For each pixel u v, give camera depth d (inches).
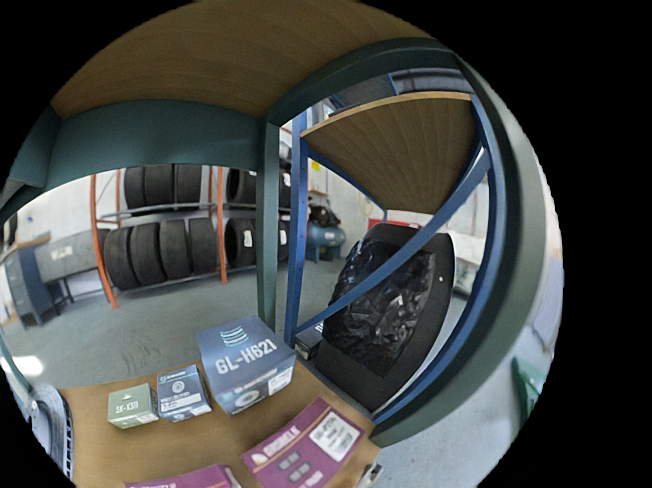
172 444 4.21
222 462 4.10
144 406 5.13
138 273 32.96
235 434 6.28
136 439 3.15
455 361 2.45
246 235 53.89
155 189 29.30
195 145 6.76
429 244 8.96
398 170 11.99
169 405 5.95
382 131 6.49
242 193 48.00
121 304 32.52
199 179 35.83
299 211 13.82
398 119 4.30
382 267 8.49
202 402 6.98
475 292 3.17
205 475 2.34
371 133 7.34
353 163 14.31
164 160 5.99
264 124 8.02
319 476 2.68
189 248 62.54
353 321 12.24
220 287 51.80
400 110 3.36
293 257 15.95
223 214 67.61
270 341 10.63
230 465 4.00
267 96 5.51
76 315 19.06
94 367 10.40
